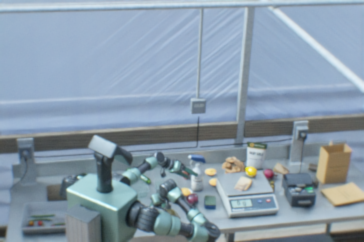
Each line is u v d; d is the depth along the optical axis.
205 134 3.792
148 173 3.708
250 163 3.772
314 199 3.418
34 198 3.425
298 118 3.894
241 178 3.451
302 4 3.087
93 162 3.669
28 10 2.828
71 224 2.571
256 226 3.268
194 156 3.457
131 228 2.691
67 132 3.618
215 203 3.383
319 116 3.932
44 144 3.604
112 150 2.537
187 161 3.799
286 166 3.838
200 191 3.545
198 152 3.784
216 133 3.805
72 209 2.591
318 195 3.547
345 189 3.574
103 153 2.553
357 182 3.692
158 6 2.944
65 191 2.791
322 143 3.940
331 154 3.568
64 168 3.648
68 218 2.567
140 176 3.173
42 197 3.436
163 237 3.178
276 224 3.290
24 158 3.415
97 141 2.591
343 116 3.943
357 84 2.219
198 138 3.796
